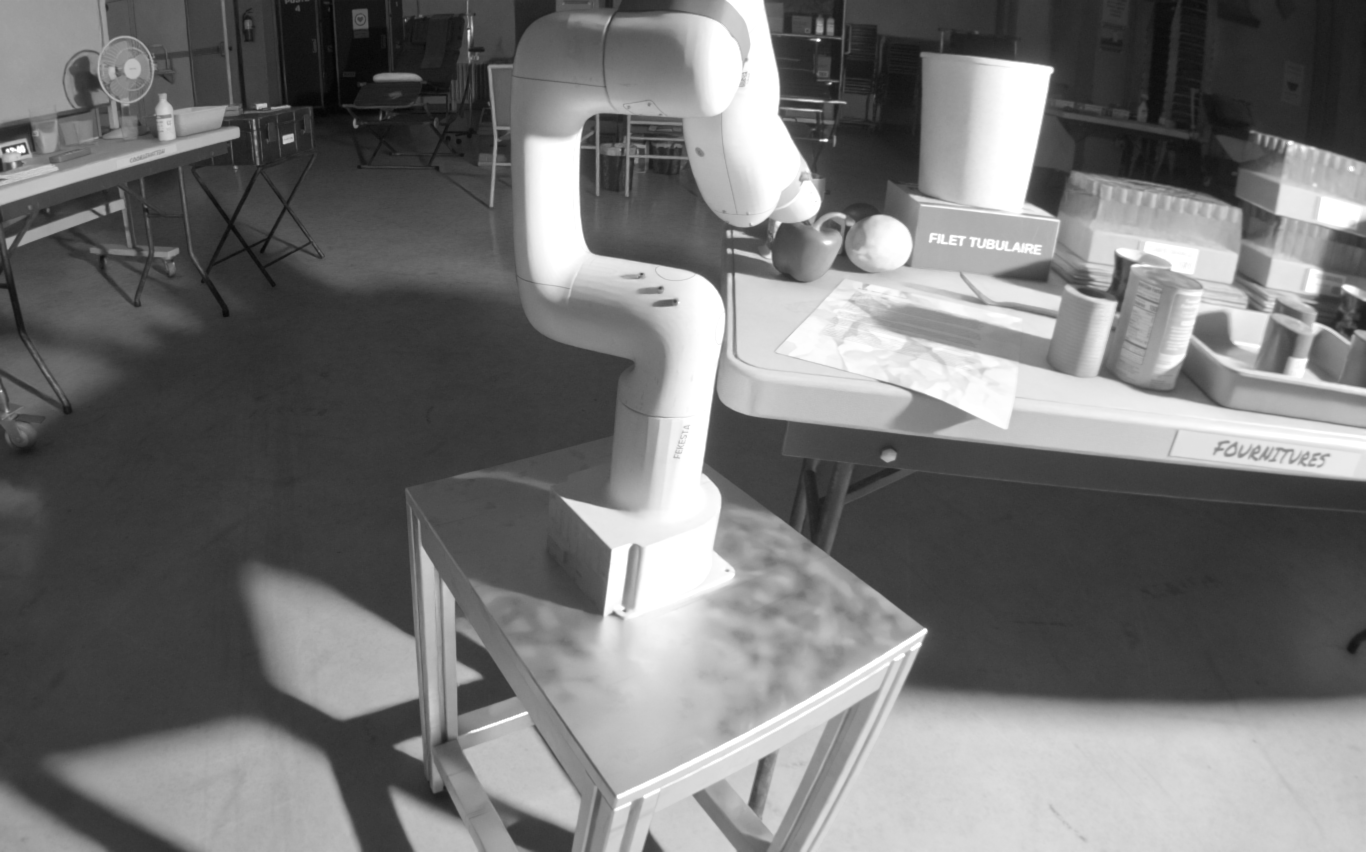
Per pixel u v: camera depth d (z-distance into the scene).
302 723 1.130
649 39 0.474
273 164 3.105
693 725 0.490
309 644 1.302
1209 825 0.638
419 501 0.783
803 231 0.783
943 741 0.957
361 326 2.781
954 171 0.821
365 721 1.133
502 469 0.834
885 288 0.787
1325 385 0.392
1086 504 1.448
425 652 0.861
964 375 0.570
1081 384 0.536
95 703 1.155
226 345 2.663
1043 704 0.969
